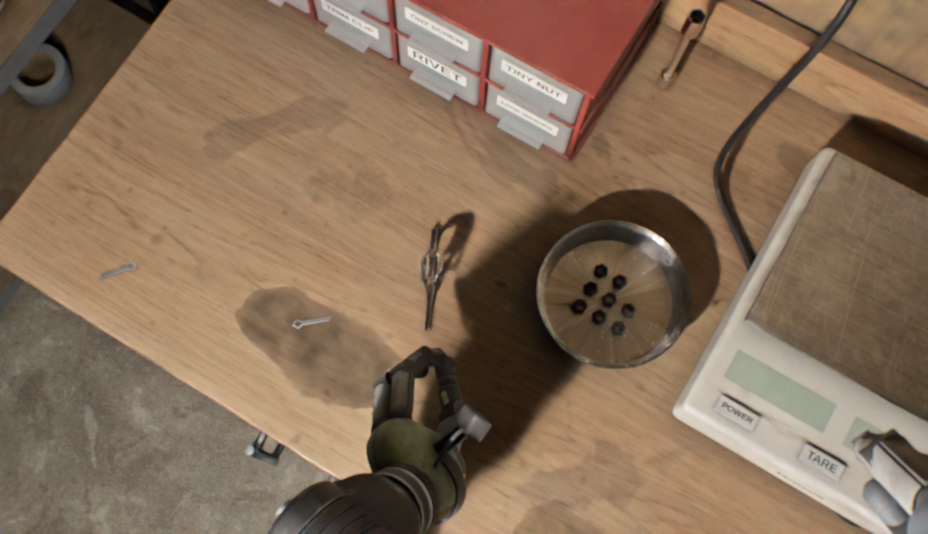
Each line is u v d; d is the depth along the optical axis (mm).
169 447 1839
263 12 1052
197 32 1046
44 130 1911
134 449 1839
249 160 1005
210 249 980
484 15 872
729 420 866
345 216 987
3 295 1827
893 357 865
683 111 1013
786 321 876
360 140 1010
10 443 1846
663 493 908
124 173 1004
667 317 942
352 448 924
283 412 934
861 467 854
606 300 938
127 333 958
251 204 992
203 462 1831
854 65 937
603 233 953
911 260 889
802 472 854
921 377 860
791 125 1007
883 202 905
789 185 989
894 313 876
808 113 1010
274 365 947
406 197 992
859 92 960
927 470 404
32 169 1889
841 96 981
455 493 744
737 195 987
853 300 880
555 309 945
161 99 1026
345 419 932
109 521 1804
